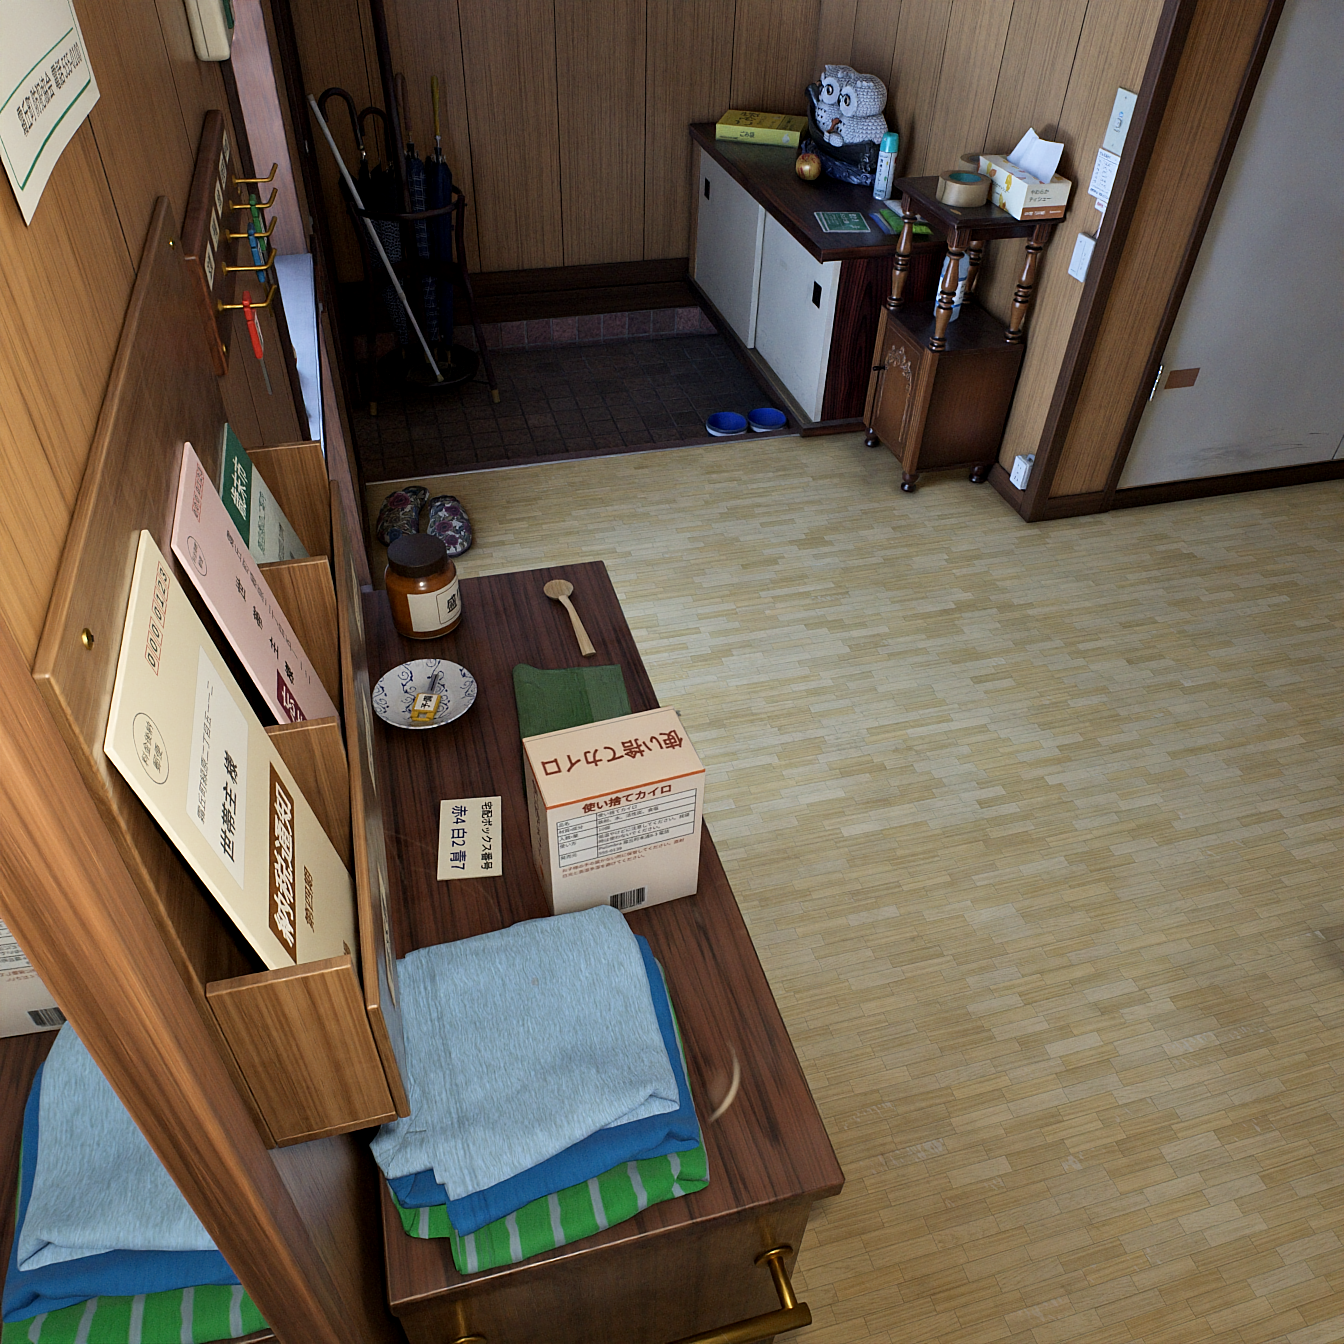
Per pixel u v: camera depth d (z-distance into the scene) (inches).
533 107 145.57
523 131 147.21
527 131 147.35
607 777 32.95
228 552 21.39
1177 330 106.19
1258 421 117.27
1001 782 87.64
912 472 119.16
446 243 143.48
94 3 20.22
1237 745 91.67
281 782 19.77
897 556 111.84
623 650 47.57
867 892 78.85
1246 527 118.00
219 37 33.90
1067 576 109.95
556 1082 30.72
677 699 94.21
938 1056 69.04
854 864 80.80
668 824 34.52
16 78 14.31
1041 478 113.50
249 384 34.83
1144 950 75.60
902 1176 63.13
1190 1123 66.01
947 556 112.09
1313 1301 58.39
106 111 19.84
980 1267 59.39
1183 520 118.72
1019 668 98.65
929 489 122.19
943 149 122.46
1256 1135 65.51
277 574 24.16
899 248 113.43
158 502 18.03
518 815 40.13
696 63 147.41
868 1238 60.43
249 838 17.05
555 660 46.93
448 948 34.33
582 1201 28.90
